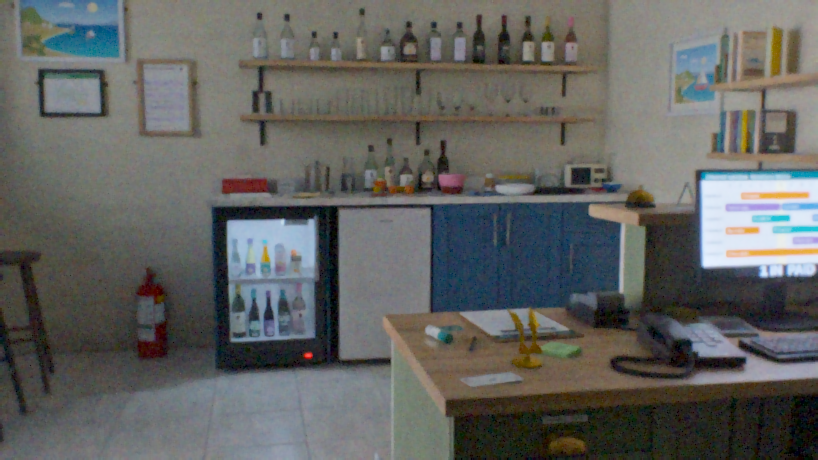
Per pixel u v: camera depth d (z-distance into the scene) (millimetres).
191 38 4468
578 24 4884
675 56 4122
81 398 3738
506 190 4323
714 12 3784
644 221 2077
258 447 3149
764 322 2020
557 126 4931
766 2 3399
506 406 1479
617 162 4831
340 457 3052
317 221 4074
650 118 4417
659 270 2254
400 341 1901
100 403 3668
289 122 4621
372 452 3101
